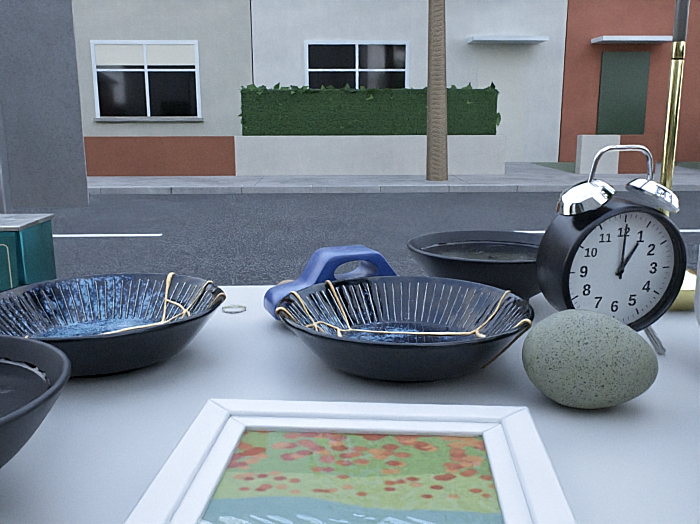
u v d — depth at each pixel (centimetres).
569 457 36.0
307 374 47.6
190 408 42.1
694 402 42.8
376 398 43.5
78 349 42.6
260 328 57.9
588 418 40.6
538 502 28.7
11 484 33.5
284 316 46.2
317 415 37.4
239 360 50.3
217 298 51.3
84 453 36.5
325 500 30.0
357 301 55.9
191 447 33.5
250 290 70.5
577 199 48.0
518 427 35.6
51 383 33.8
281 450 34.5
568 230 49.3
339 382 46.2
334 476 32.0
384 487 31.0
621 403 40.9
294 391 44.7
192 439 34.3
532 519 27.8
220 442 34.7
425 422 36.9
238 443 35.1
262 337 55.5
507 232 71.8
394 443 35.2
